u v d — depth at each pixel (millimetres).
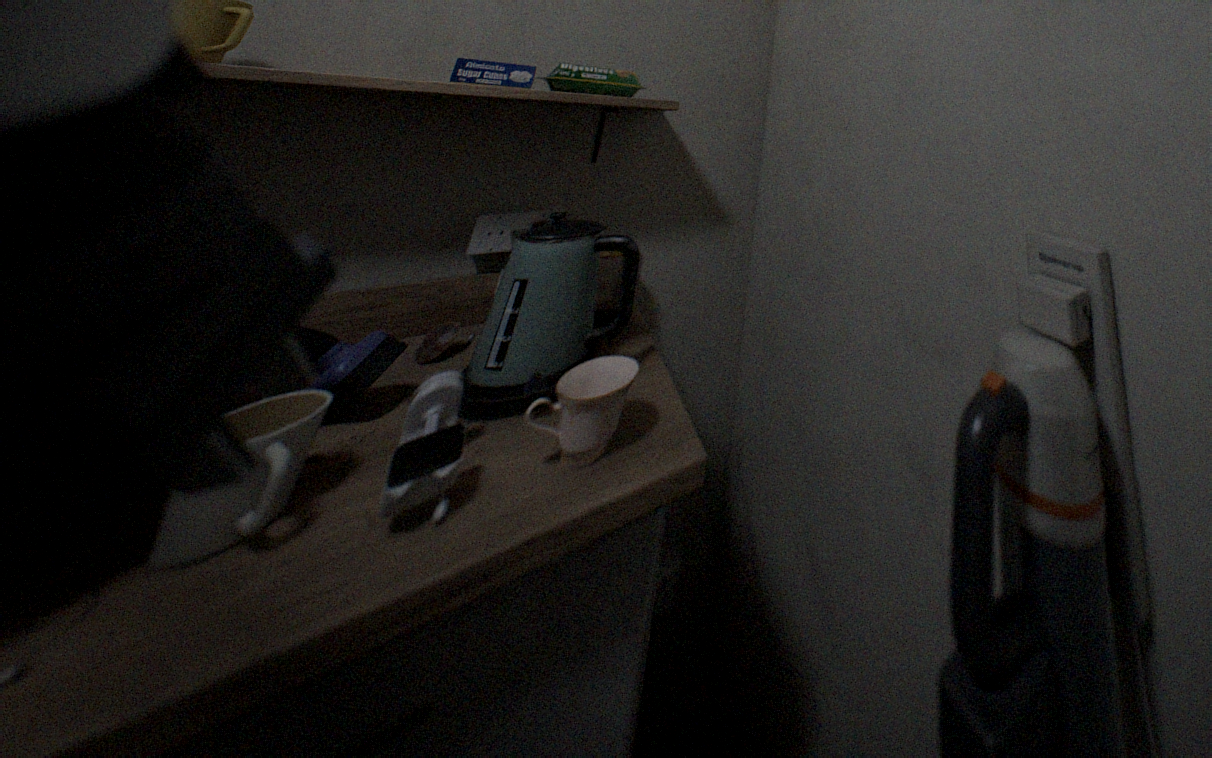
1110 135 467
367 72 735
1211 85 405
